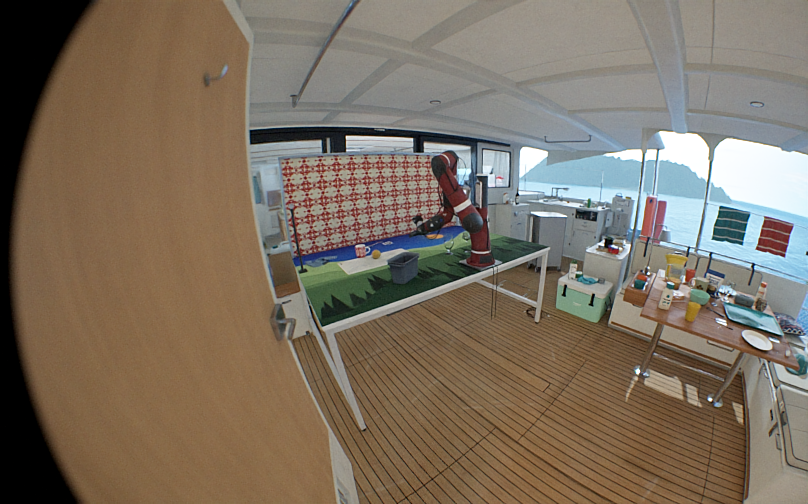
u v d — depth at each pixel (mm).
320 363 1816
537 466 1093
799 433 424
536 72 1193
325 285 1398
